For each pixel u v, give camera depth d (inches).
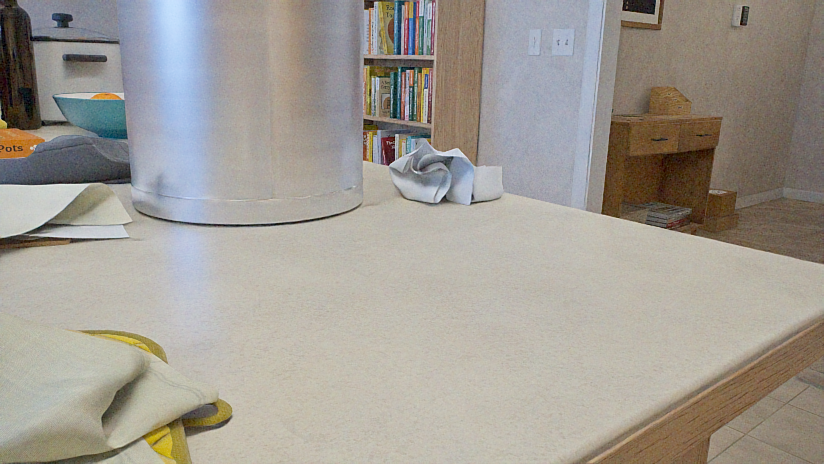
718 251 22.68
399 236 23.37
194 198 23.66
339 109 25.10
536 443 10.83
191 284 17.84
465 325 15.62
